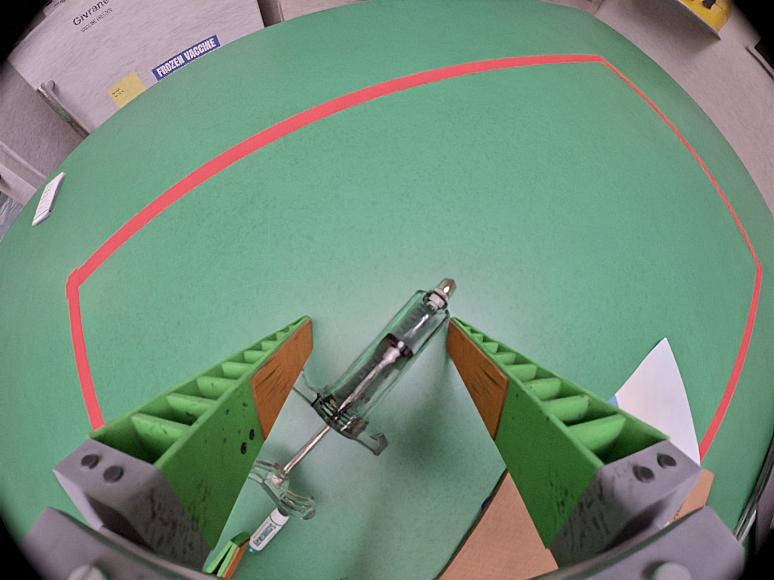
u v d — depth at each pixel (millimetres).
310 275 172
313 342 161
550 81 254
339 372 156
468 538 125
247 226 180
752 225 235
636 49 393
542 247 184
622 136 236
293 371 117
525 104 232
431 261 177
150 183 192
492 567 118
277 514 122
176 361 152
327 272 173
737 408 146
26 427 113
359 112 214
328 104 217
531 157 209
